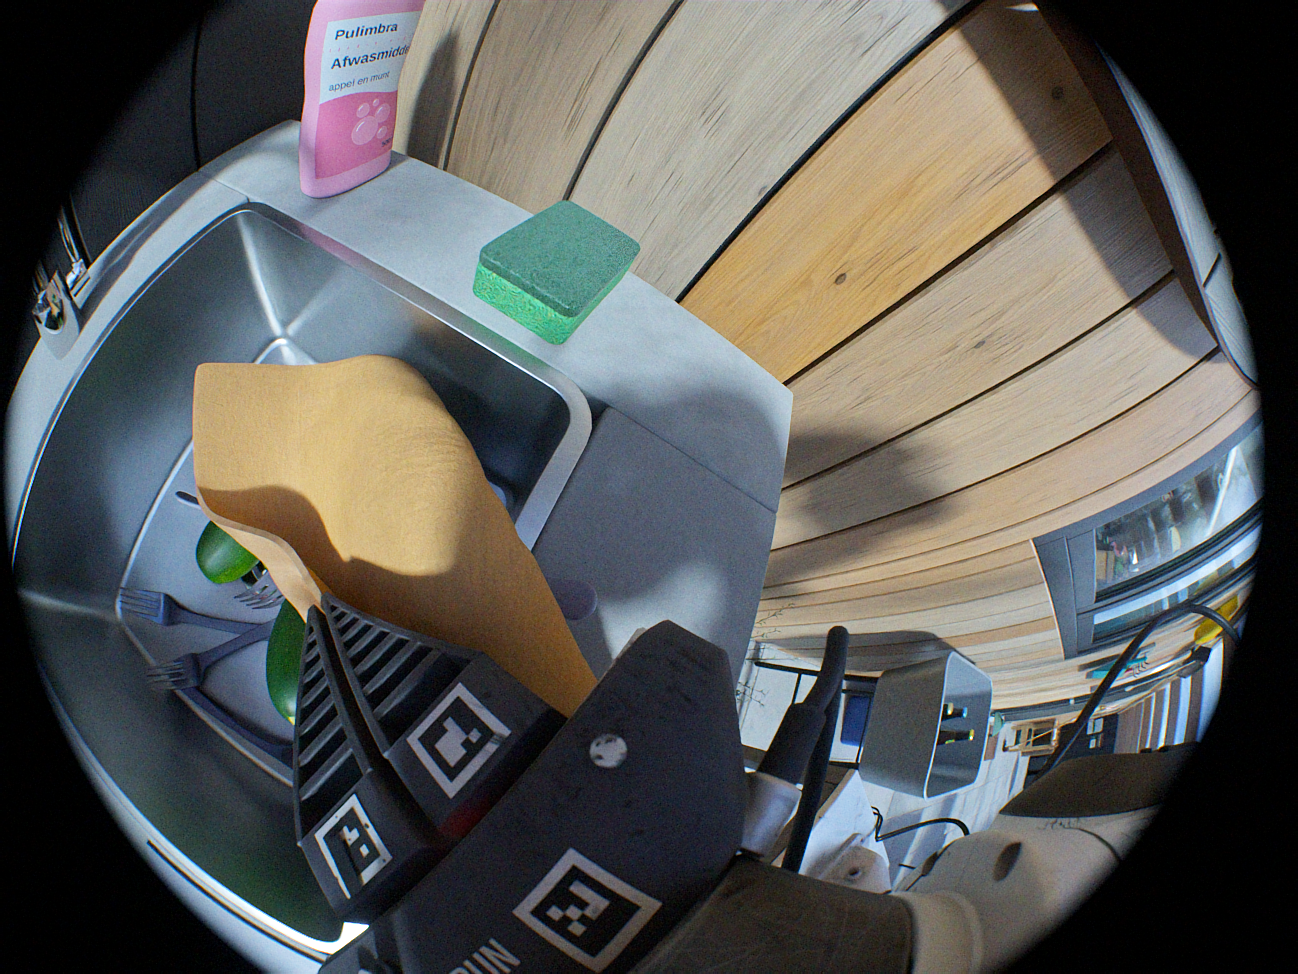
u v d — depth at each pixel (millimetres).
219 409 116
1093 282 116
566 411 194
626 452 198
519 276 168
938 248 188
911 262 208
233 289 164
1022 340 197
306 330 231
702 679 55
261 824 74
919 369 274
